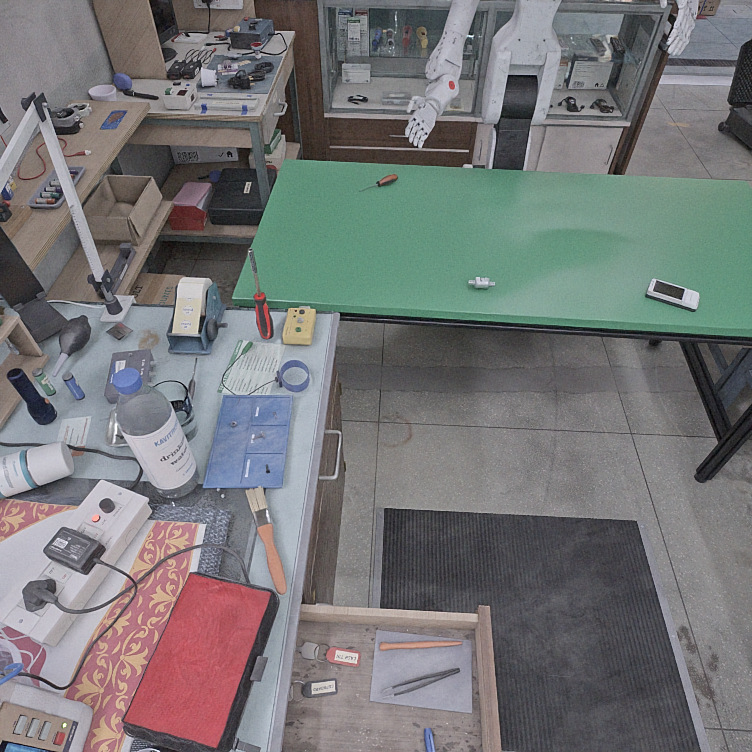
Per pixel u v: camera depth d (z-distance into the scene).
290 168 1.815
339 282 1.438
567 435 1.997
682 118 3.677
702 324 1.344
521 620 1.576
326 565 1.281
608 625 1.568
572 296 1.408
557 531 1.753
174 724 0.678
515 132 1.858
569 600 1.613
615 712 1.429
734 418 2.053
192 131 1.972
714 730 1.405
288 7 2.414
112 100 1.892
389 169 1.815
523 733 1.397
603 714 1.425
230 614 0.756
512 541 1.731
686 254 1.526
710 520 1.784
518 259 1.507
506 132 1.859
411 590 1.630
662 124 3.617
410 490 1.847
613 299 1.402
